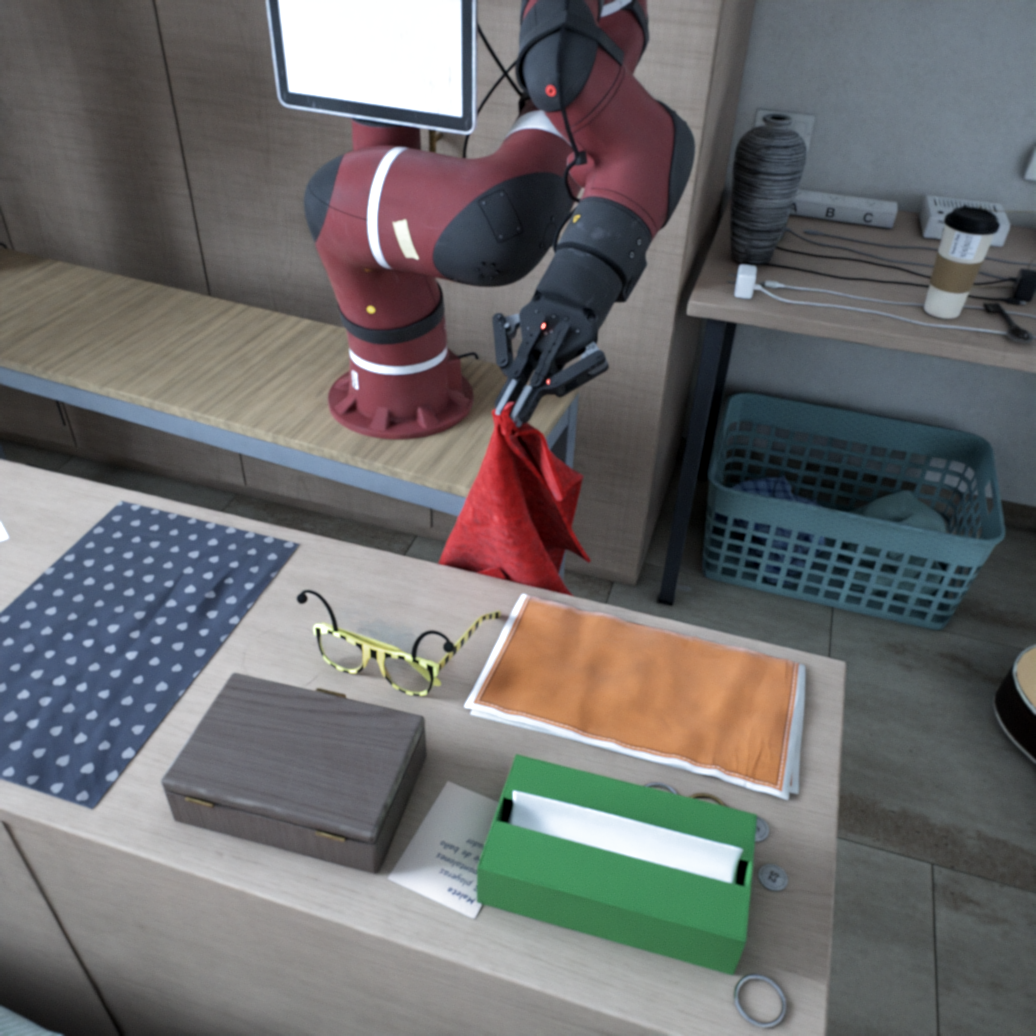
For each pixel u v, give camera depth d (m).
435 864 0.739
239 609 0.954
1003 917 1.523
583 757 0.825
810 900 0.726
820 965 0.686
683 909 0.664
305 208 1.097
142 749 0.817
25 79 1.758
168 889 0.777
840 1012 1.397
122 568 0.996
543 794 0.735
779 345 2.230
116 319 1.520
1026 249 1.820
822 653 1.972
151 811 0.769
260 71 1.607
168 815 0.767
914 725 1.828
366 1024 0.820
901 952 1.472
